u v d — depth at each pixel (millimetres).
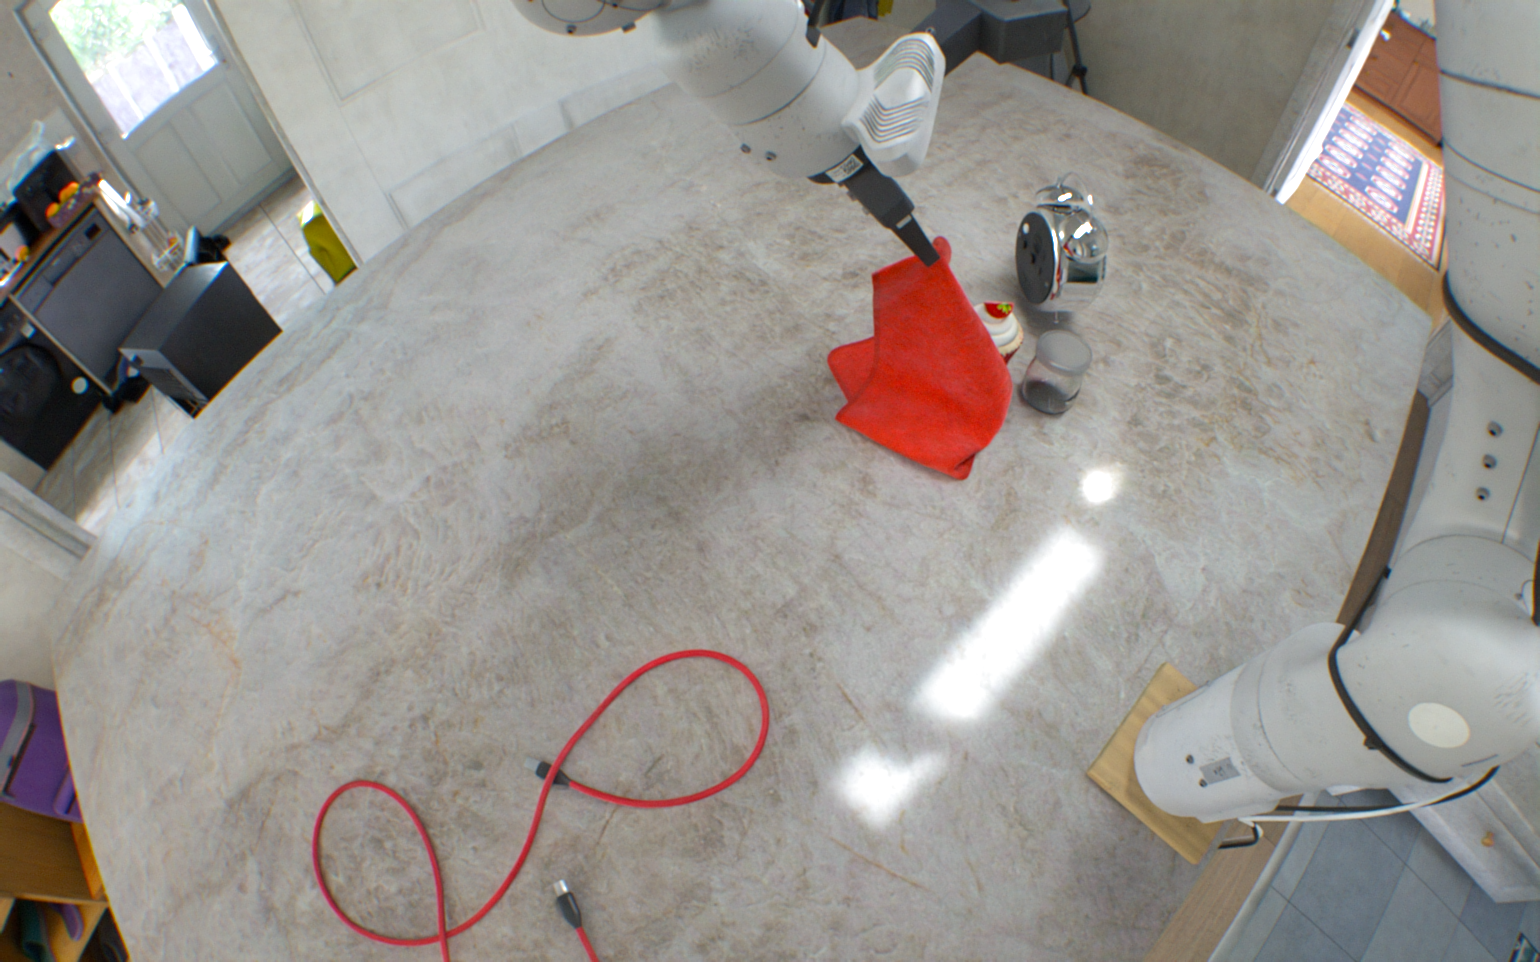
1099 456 591
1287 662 290
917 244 423
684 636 516
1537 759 833
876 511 561
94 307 1519
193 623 505
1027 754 488
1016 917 443
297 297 1965
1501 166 84
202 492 569
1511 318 110
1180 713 417
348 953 404
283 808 444
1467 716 181
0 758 503
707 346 630
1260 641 525
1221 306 689
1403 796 1236
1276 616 535
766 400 604
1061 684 508
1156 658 518
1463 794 321
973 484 574
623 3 160
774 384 611
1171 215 761
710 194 737
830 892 448
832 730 492
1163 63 1686
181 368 1326
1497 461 167
